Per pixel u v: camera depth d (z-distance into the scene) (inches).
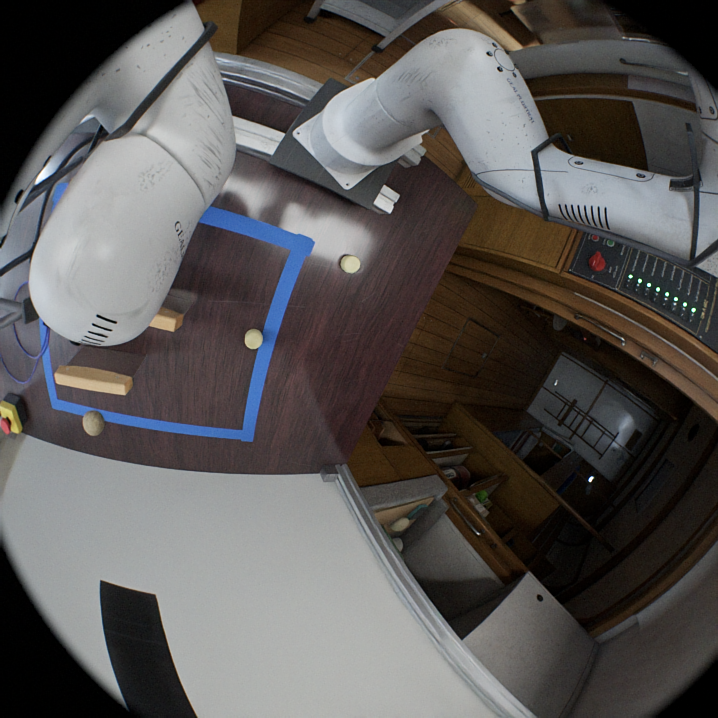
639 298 19.95
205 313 12.78
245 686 4.26
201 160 1.98
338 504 23.79
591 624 17.32
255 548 14.92
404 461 45.64
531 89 32.12
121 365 9.09
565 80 22.41
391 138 7.18
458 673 9.47
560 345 112.57
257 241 12.40
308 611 12.14
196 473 17.46
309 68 19.13
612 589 25.00
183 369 13.47
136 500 10.96
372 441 46.97
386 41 16.29
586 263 25.76
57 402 6.33
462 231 19.41
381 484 36.56
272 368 17.50
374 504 32.12
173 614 6.06
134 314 2.18
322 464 25.99
